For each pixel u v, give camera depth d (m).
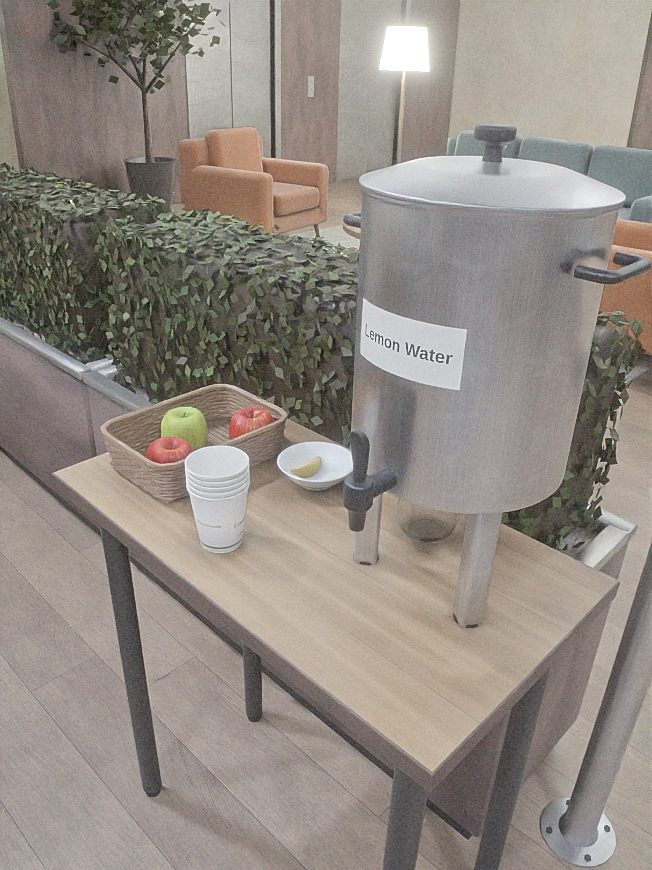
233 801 1.450
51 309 2.041
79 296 1.906
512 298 0.621
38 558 2.138
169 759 1.534
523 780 1.409
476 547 0.763
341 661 0.768
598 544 1.259
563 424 0.717
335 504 1.039
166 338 1.640
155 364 1.714
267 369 1.407
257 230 1.701
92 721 1.616
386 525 0.995
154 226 1.725
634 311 3.259
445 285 0.628
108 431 1.102
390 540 0.965
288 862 1.338
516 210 0.581
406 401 0.698
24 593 1.997
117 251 1.660
